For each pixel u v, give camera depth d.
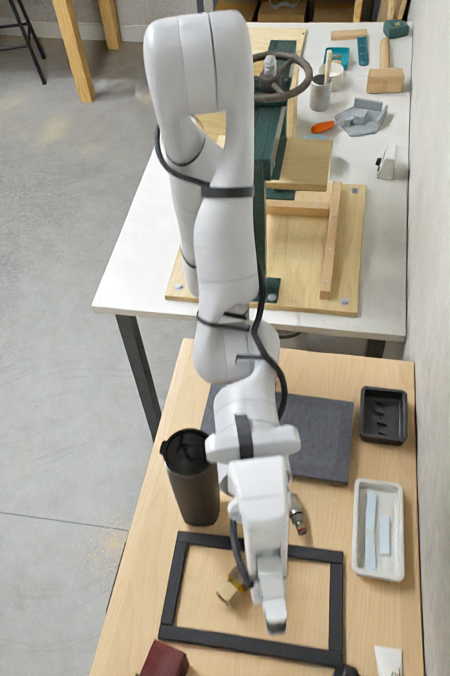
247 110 0.652
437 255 1.130
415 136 1.723
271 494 0.535
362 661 0.939
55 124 3.449
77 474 2.133
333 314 1.469
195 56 0.625
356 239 1.598
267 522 0.521
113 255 1.653
